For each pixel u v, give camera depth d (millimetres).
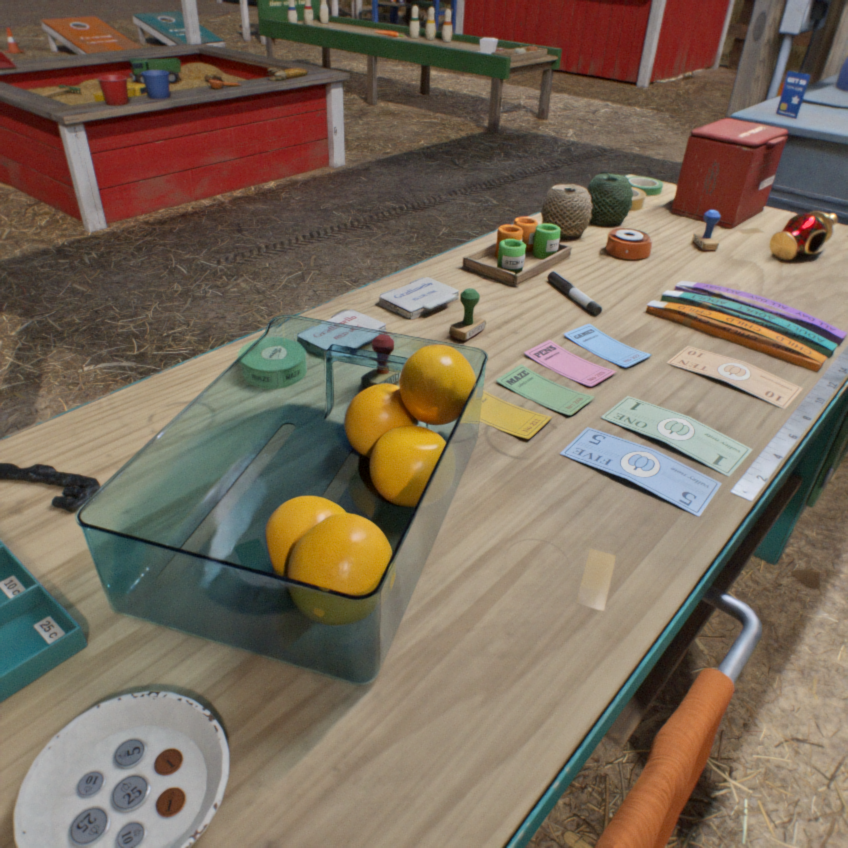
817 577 1719
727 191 1355
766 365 951
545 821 1235
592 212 1360
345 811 459
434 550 652
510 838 454
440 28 10282
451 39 5919
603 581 627
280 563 559
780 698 1448
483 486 728
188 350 2519
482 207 3884
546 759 492
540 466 758
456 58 5198
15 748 486
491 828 453
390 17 10411
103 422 798
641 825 528
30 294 2841
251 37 8926
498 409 843
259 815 455
